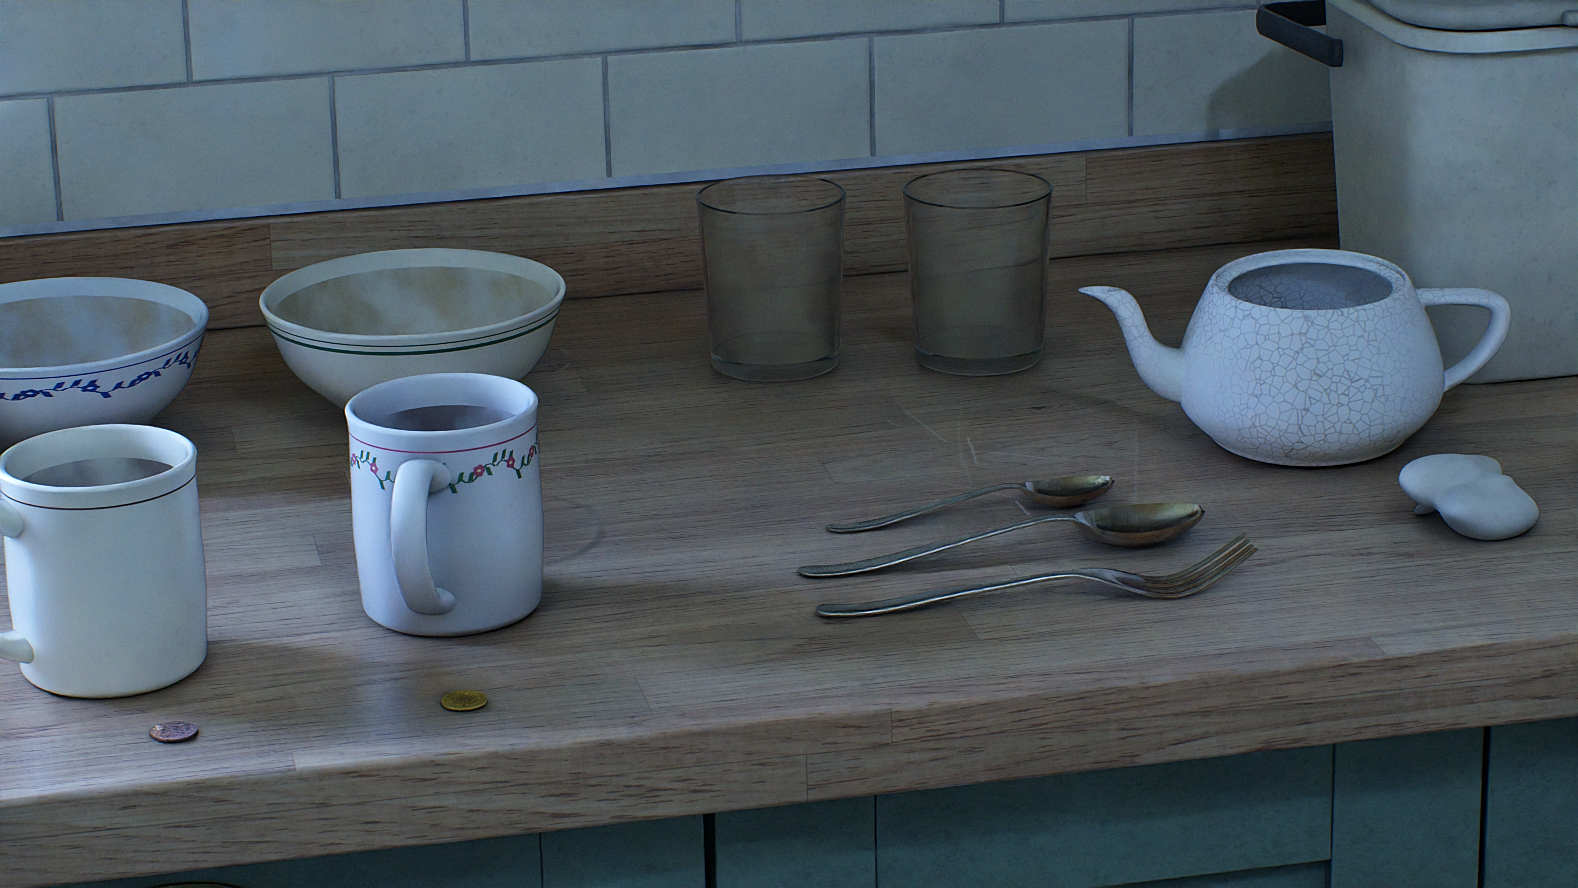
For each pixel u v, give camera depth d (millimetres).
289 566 1763
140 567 1601
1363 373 1822
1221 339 1844
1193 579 1713
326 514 1828
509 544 1668
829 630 1674
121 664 1611
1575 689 1660
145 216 2088
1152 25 2177
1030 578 1697
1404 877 1718
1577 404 1936
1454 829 1716
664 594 1719
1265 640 1652
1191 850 1691
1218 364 1843
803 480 1857
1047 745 1614
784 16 2130
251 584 1743
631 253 2144
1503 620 1666
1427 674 1642
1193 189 2203
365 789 1555
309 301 1994
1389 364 1828
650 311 2122
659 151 2139
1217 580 1719
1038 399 1964
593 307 2132
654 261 2148
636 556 1765
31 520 1596
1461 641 1645
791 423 1937
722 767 1586
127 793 1535
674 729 1578
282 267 2104
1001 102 2172
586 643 1667
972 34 2156
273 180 2098
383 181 2111
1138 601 1698
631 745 1574
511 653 1658
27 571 1606
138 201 2086
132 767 1553
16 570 1612
